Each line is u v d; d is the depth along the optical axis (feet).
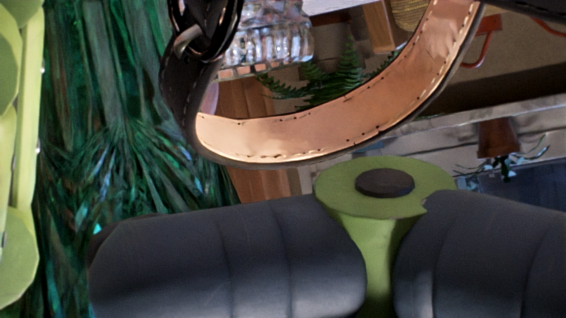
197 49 0.889
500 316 0.475
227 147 0.984
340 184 0.512
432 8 1.019
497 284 0.474
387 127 1.039
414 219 0.491
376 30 4.885
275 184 12.988
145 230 0.489
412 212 0.492
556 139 12.910
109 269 0.485
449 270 0.481
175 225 0.490
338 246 0.494
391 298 0.503
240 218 0.495
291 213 0.498
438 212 0.491
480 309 0.478
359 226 0.493
